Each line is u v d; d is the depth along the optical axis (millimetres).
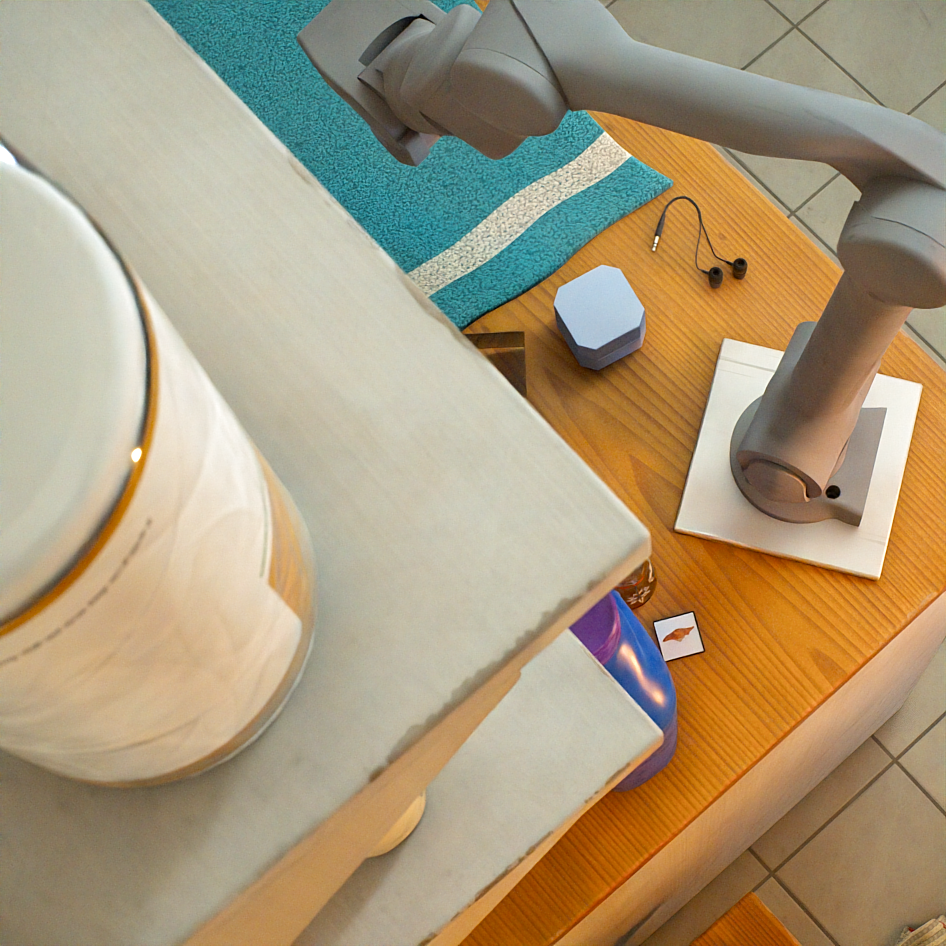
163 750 484
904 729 2208
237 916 555
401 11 1179
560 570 540
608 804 1326
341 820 539
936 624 1617
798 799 2151
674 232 1453
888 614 1346
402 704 533
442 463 554
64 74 609
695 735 1335
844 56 2485
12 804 536
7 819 535
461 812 881
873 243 911
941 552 1356
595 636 1093
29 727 426
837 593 1355
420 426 558
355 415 561
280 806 528
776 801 1897
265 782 530
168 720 462
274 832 526
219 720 489
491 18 959
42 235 366
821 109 898
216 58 1539
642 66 932
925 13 2493
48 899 526
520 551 543
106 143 599
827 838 2179
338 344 569
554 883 1313
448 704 532
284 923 612
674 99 924
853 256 932
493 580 541
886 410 1353
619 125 1486
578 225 1455
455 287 1452
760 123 904
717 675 1346
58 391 354
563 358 1431
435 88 1016
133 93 603
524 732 890
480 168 1482
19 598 352
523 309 1447
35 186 370
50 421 353
